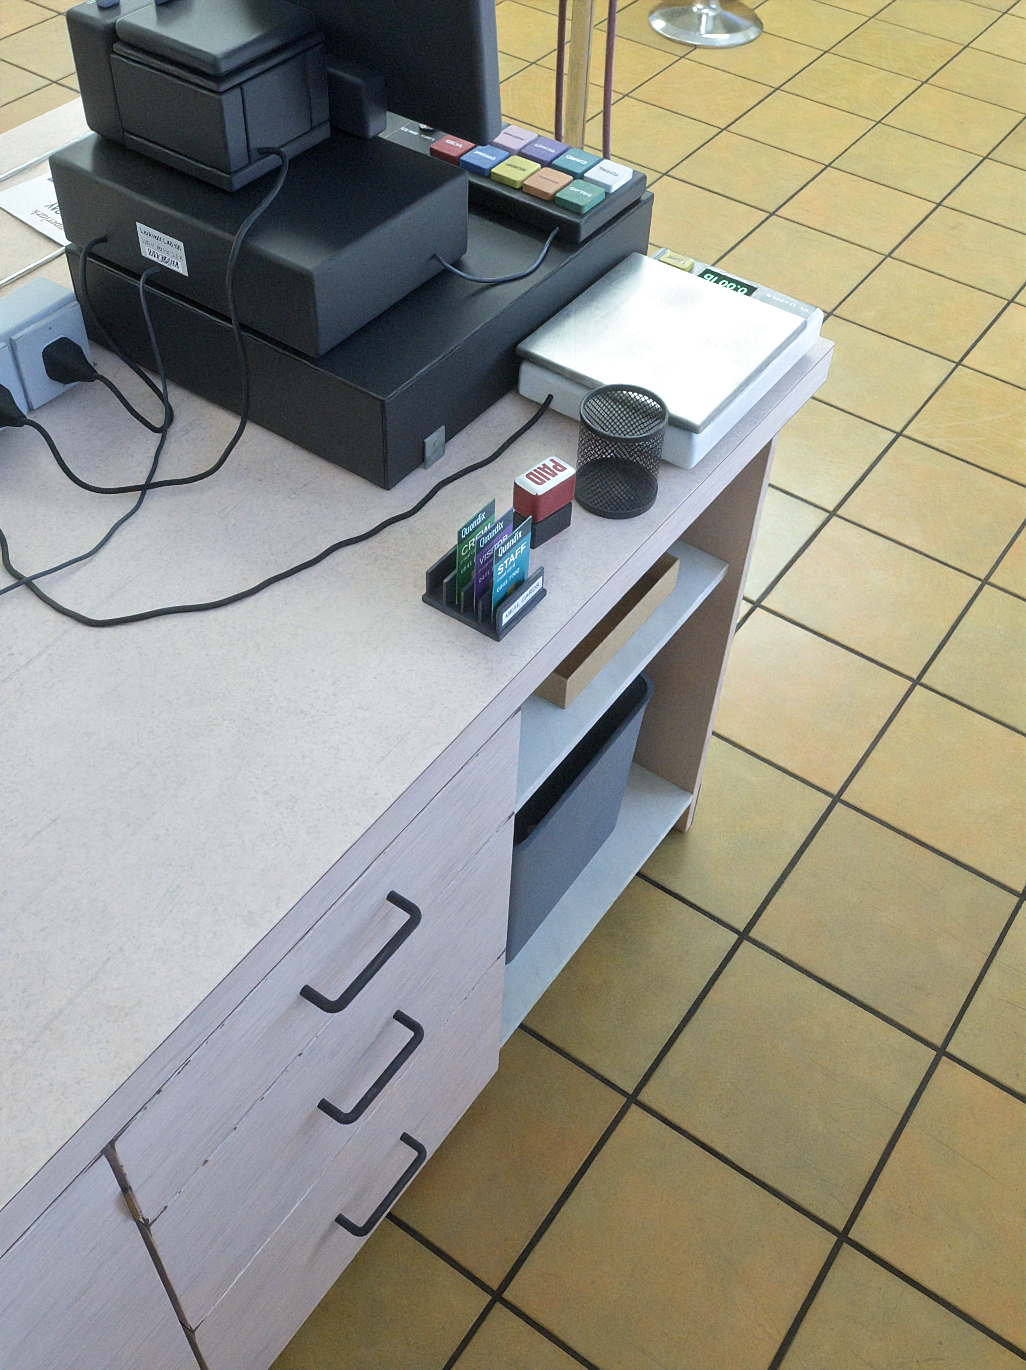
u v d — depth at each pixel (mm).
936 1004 1937
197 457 1340
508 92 3768
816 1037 1896
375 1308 1636
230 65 1190
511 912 1722
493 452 1363
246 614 1200
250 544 1260
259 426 1376
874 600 2482
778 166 3549
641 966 1959
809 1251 1700
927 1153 1791
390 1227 1700
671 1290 1662
